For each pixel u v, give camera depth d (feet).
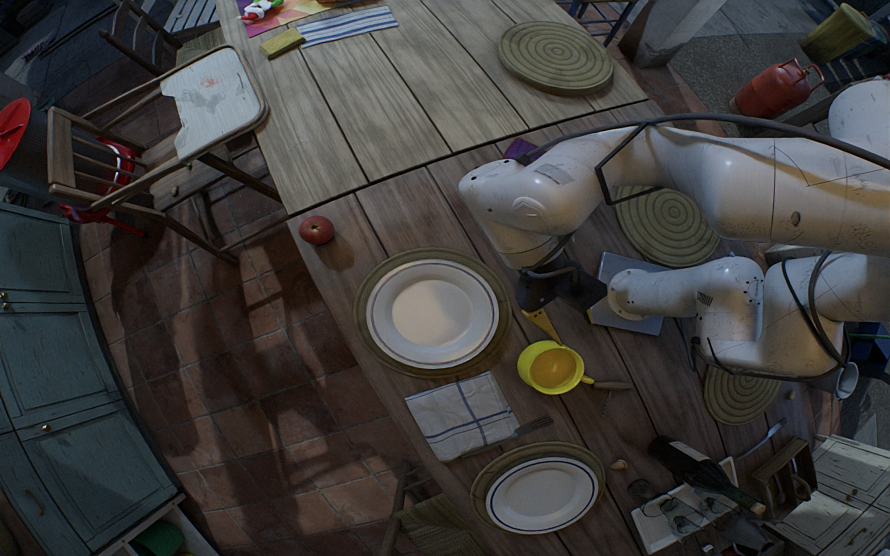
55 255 3.761
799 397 2.133
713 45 5.493
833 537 2.168
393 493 4.221
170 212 4.654
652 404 2.108
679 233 2.252
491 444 2.016
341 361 4.460
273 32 2.416
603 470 2.019
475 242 2.215
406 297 2.119
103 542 2.076
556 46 2.371
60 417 2.741
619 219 2.254
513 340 2.143
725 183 0.557
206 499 4.050
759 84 4.270
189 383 4.320
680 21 3.795
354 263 2.175
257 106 2.257
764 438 2.081
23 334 2.741
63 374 3.113
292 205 2.212
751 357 1.011
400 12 2.469
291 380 4.399
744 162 0.526
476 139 2.310
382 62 2.382
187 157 2.162
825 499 2.892
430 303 2.119
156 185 2.834
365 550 4.048
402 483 3.610
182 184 2.842
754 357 0.998
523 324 2.158
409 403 2.046
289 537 4.025
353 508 4.160
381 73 2.367
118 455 3.231
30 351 2.749
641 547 1.938
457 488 2.000
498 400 2.077
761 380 2.128
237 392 4.342
